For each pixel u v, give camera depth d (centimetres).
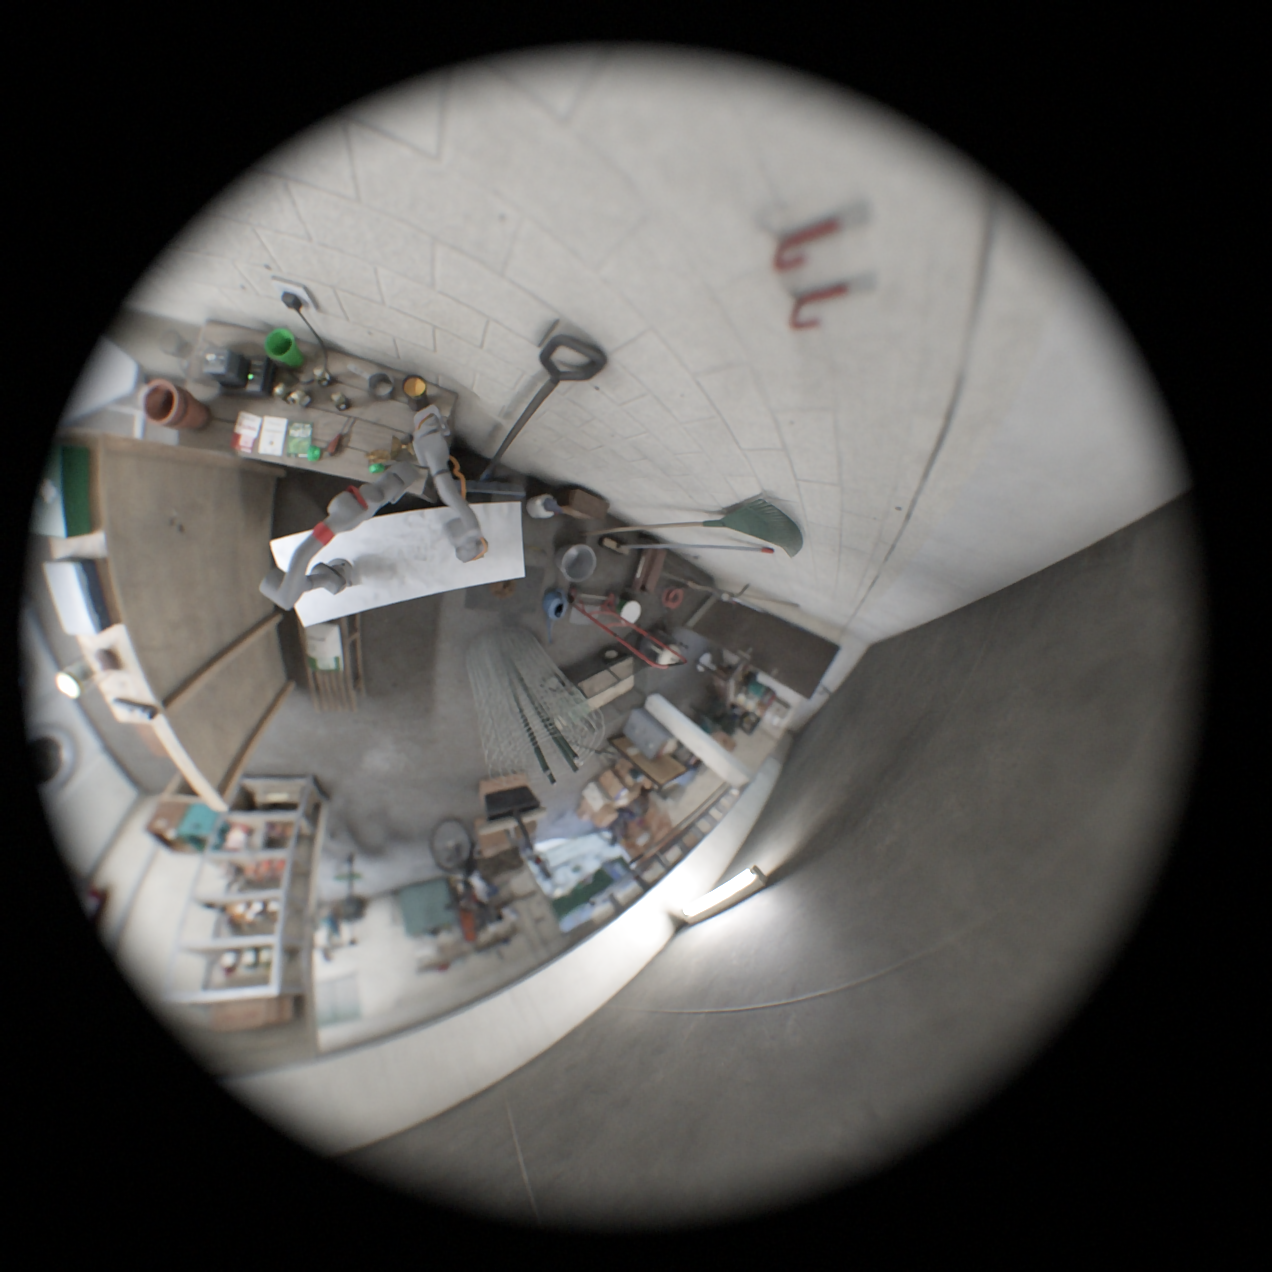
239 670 44.5
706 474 68.9
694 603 335.0
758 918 44.9
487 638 169.7
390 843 185.8
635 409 47.6
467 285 14.8
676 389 36.0
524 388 46.7
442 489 37.3
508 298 18.5
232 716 37.8
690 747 309.5
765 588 219.1
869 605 95.7
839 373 16.5
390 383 36.4
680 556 272.6
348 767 131.9
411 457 53.0
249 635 49.7
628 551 212.3
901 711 57.3
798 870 51.7
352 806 141.7
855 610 118.1
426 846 227.0
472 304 18.9
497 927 252.7
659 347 26.2
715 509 95.5
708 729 641.5
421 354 30.8
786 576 140.5
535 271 13.8
